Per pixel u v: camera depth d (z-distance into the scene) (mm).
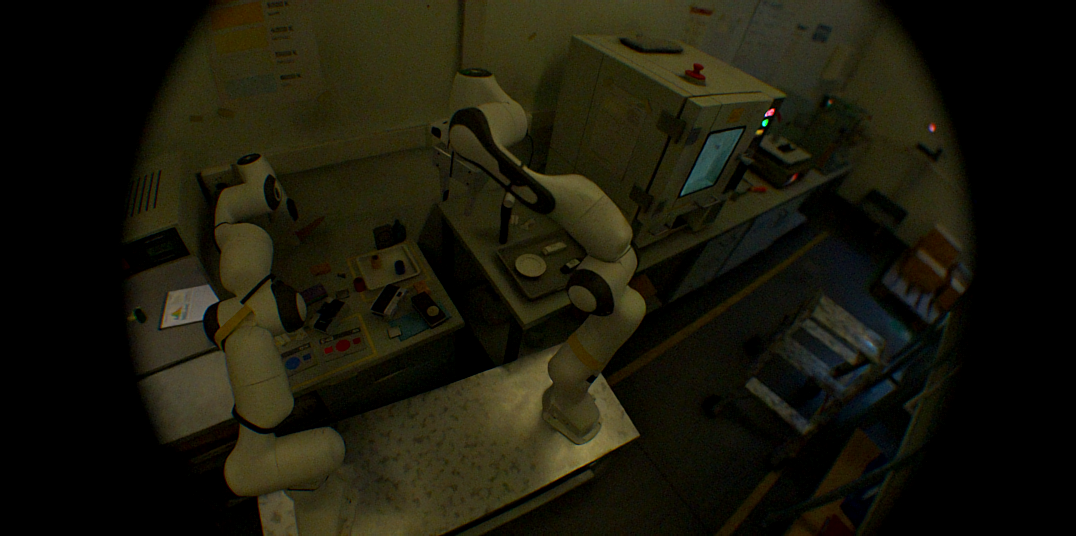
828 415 1611
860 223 3969
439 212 1637
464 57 1262
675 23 1740
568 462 1159
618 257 787
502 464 1121
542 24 1367
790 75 2796
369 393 1211
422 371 1314
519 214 1672
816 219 3801
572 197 718
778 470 1835
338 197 1364
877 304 2980
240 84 934
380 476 1031
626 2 1503
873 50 3301
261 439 674
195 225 848
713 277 2830
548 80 1563
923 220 3423
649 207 1335
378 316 1183
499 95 742
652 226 1520
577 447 1197
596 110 1392
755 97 1242
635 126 1267
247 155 970
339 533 885
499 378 1320
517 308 1303
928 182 3278
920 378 1518
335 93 1117
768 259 3125
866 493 1557
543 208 721
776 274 3000
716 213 1781
